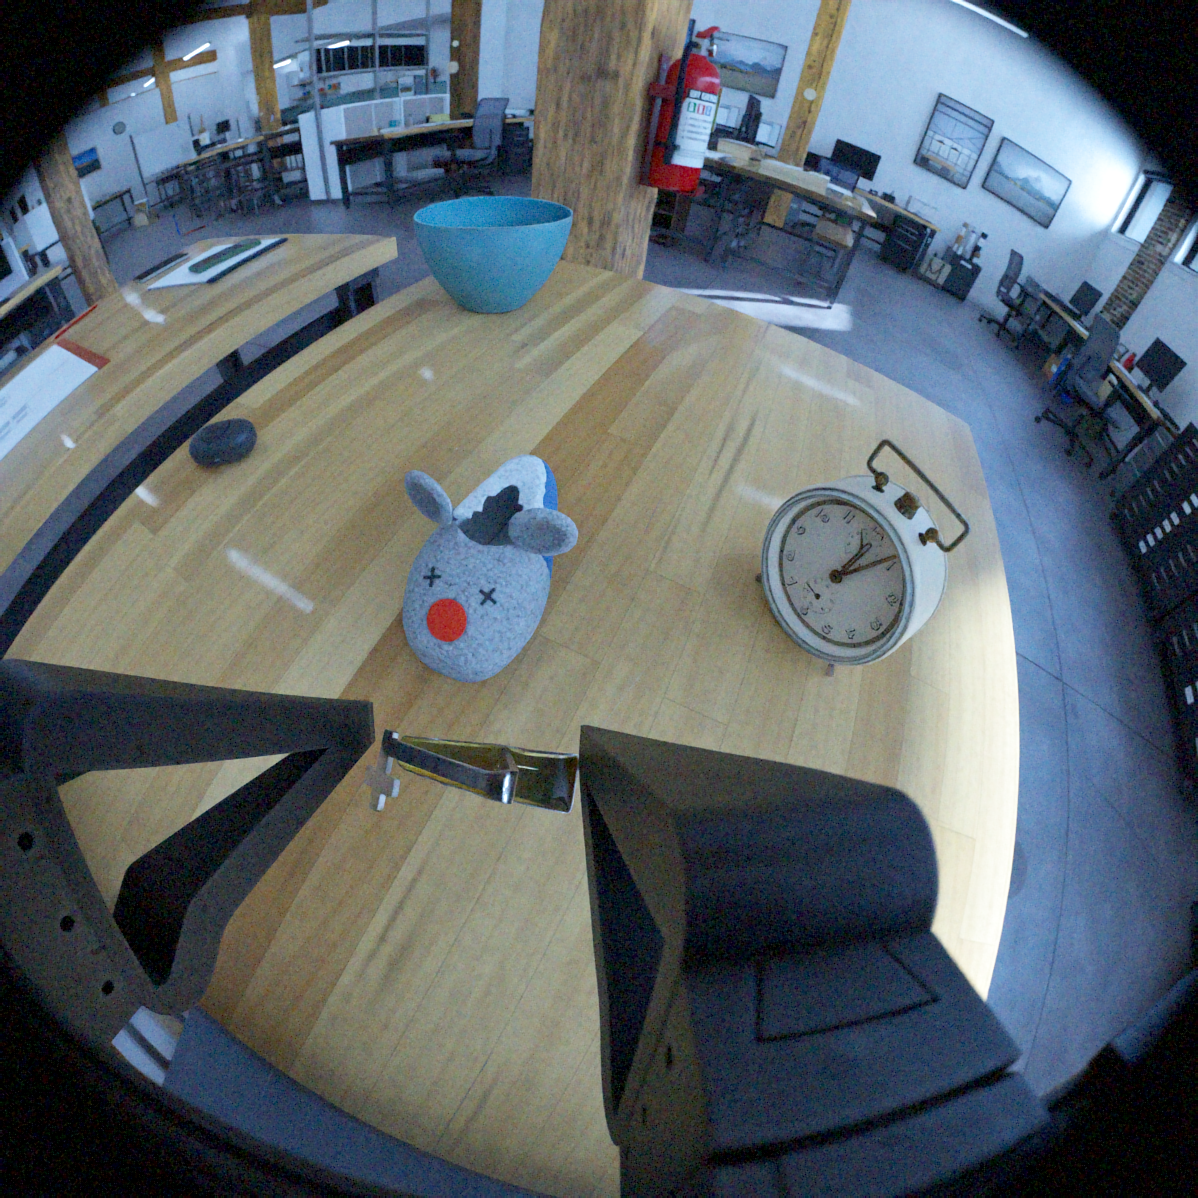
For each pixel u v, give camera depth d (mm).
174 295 551
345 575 286
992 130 2495
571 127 641
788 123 2961
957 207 3551
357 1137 95
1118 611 1510
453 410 384
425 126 2826
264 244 660
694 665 282
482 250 383
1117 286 2414
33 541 1032
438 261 403
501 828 221
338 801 215
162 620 249
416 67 2847
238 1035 133
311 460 338
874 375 540
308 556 291
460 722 247
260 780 70
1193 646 1128
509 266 409
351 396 386
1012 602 1393
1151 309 2005
